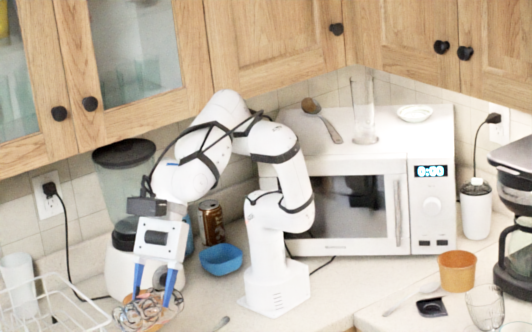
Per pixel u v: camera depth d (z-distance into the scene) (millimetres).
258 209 2311
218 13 2304
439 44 2258
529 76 2114
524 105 2141
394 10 2397
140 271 2055
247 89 2408
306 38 2475
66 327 2378
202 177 2016
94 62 2157
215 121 2087
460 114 2773
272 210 2289
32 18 2048
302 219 2256
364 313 2348
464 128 2777
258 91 2428
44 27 2069
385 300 2391
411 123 2648
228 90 2168
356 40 2553
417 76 2401
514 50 2118
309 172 2510
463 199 2577
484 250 2562
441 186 2465
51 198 2524
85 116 2179
